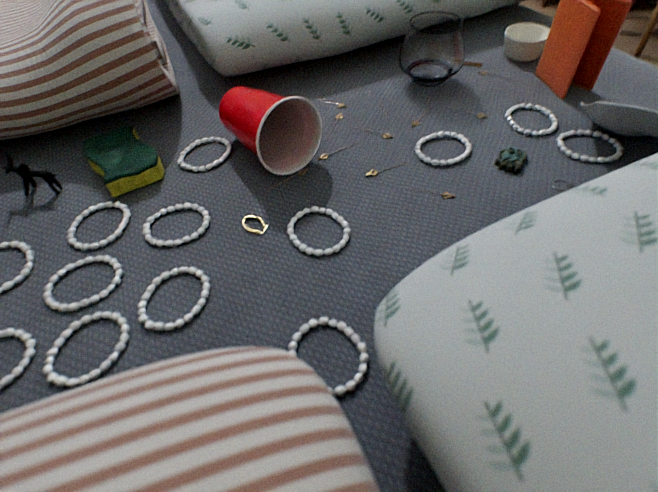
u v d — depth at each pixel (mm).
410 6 679
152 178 522
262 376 248
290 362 269
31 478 188
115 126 618
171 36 822
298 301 399
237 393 232
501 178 501
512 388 218
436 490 291
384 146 554
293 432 218
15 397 351
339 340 370
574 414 200
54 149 586
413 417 249
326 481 203
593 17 525
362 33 667
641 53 1679
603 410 196
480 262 280
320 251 431
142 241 462
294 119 546
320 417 234
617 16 547
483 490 210
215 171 537
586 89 619
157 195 512
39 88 534
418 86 652
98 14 532
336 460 216
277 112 566
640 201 273
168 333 383
